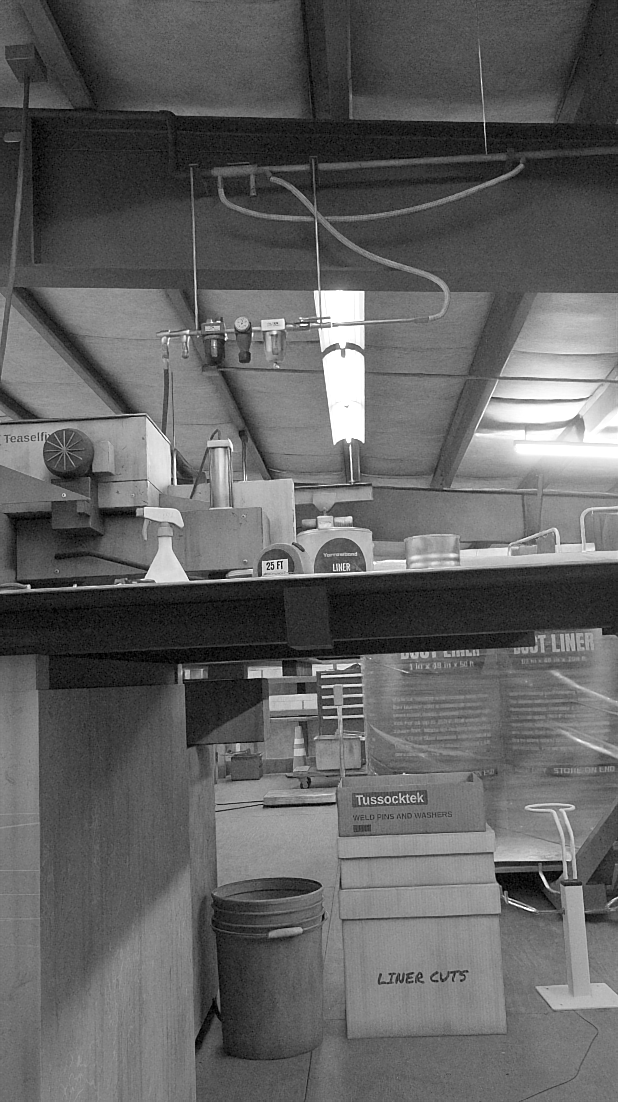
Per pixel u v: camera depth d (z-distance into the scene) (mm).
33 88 3984
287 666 2401
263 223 3903
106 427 2688
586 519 11036
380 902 2607
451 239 3863
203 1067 2438
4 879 1117
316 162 3706
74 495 2528
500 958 2583
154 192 3938
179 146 3956
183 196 3931
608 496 11001
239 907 2507
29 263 3925
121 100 4043
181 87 3881
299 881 2746
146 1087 1565
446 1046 2498
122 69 3827
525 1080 2274
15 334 7050
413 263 3858
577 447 8695
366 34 3577
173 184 3938
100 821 1374
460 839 2627
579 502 11062
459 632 1148
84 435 2580
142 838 1619
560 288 3883
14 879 1116
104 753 1412
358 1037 2575
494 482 11313
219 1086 2320
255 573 1306
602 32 3579
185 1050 1885
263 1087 2302
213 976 2760
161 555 2134
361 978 2592
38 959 1105
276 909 2495
